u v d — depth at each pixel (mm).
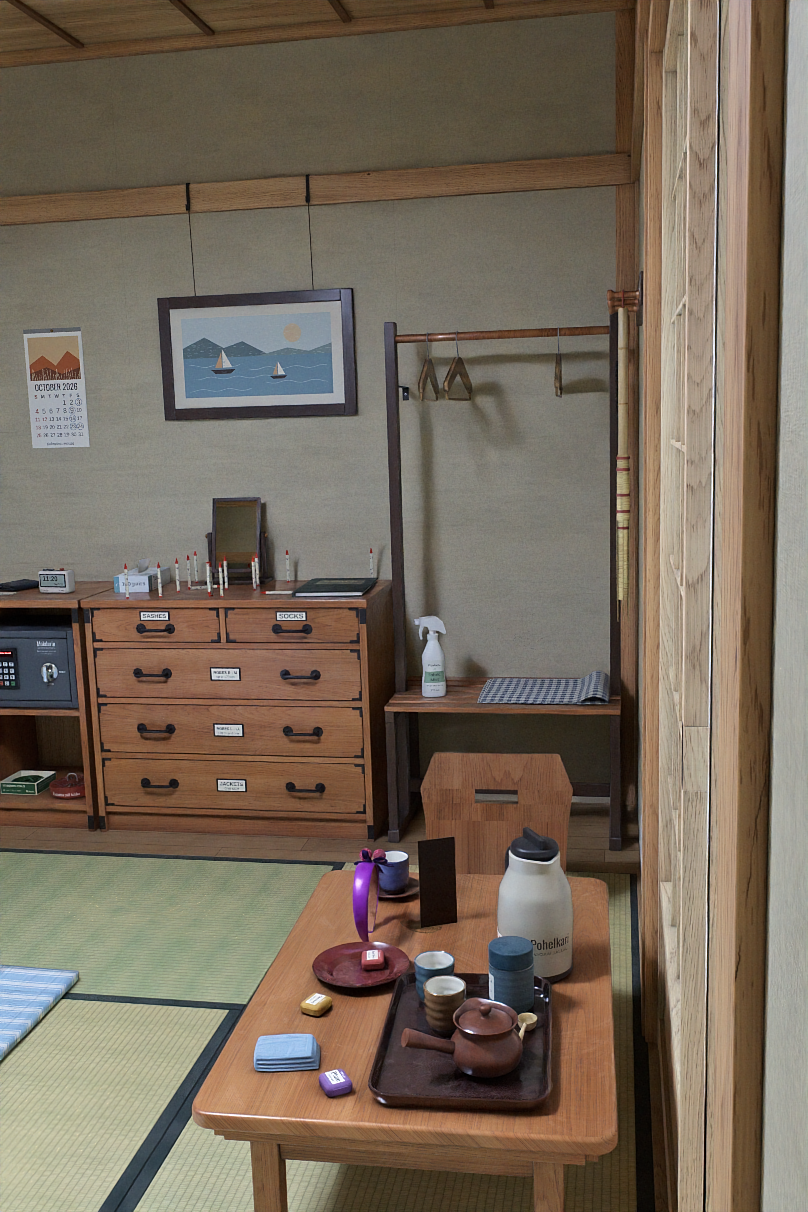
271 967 2064
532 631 3823
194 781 3661
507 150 3590
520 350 3682
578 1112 1608
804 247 362
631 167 3375
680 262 1908
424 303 3712
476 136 3599
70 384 3967
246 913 3091
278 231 3758
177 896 3216
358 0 3422
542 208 3599
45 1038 2488
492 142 3594
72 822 3783
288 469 3882
